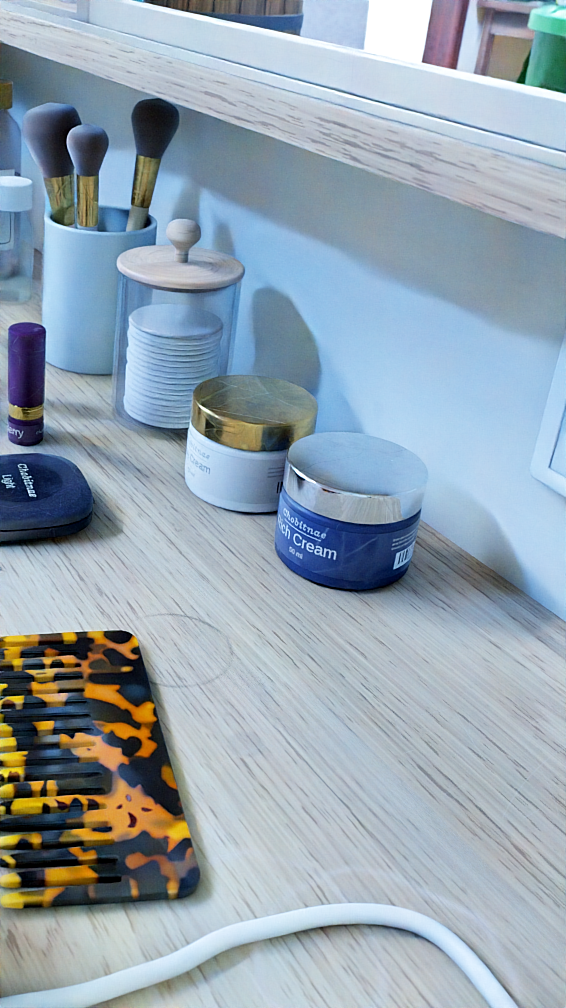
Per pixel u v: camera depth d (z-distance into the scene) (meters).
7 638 0.453
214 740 0.411
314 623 0.483
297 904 0.346
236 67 0.445
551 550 0.496
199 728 0.417
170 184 0.743
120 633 0.461
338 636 0.475
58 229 0.684
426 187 0.357
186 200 0.728
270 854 0.363
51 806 0.371
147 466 0.608
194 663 0.453
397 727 0.424
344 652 0.465
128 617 0.479
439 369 0.541
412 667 0.459
